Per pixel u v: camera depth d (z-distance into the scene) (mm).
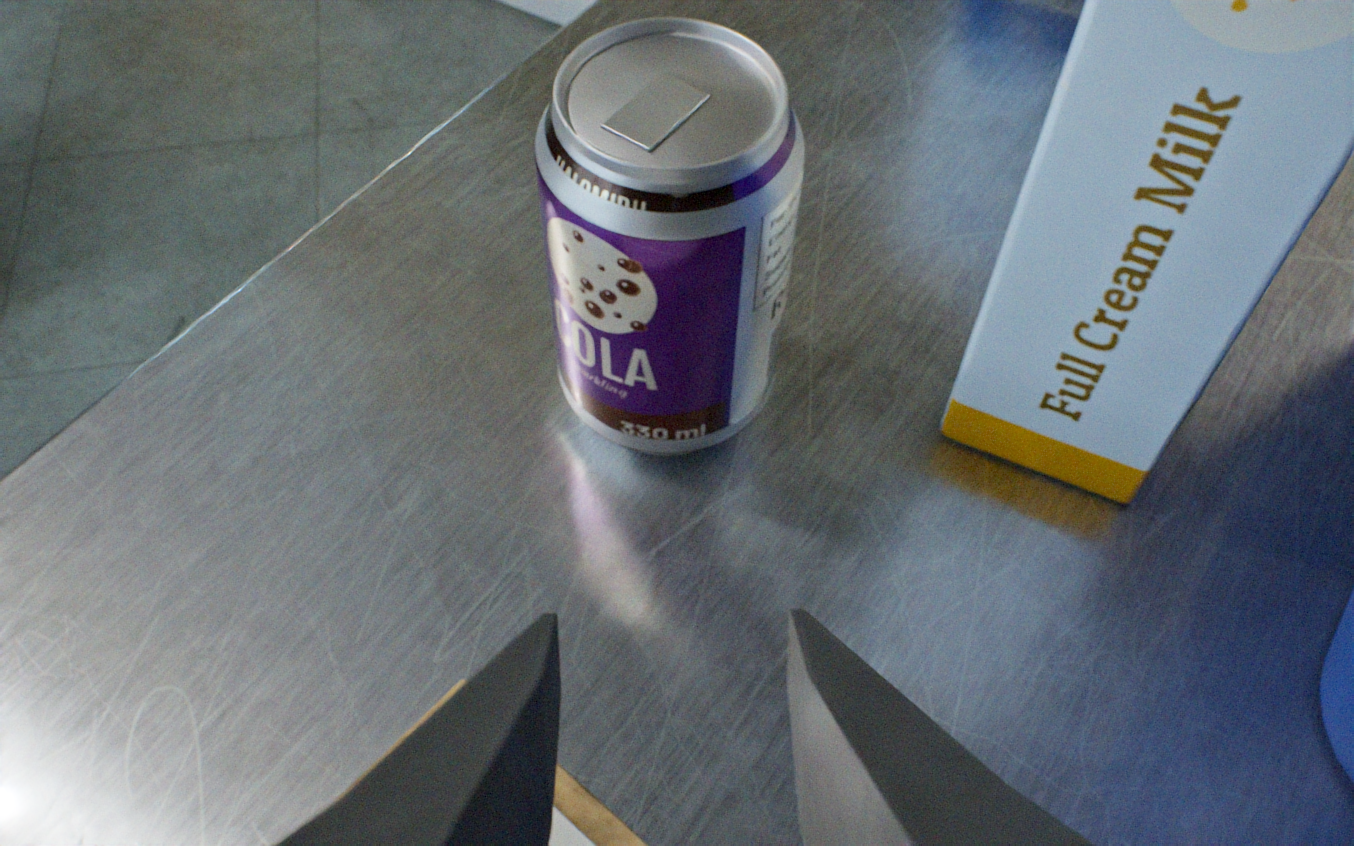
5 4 1903
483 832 91
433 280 389
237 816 286
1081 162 262
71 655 309
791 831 288
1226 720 308
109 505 336
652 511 340
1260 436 362
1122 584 331
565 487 344
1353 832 292
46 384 1465
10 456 1402
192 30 1878
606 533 336
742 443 355
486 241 400
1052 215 276
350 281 388
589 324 302
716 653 315
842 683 106
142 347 1504
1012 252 290
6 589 320
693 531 337
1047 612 325
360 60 1848
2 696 302
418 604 321
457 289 387
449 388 364
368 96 1799
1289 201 247
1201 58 232
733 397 325
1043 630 322
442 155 424
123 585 322
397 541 332
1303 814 295
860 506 343
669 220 265
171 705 302
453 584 325
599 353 309
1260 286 267
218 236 1620
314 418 356
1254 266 263
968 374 331
